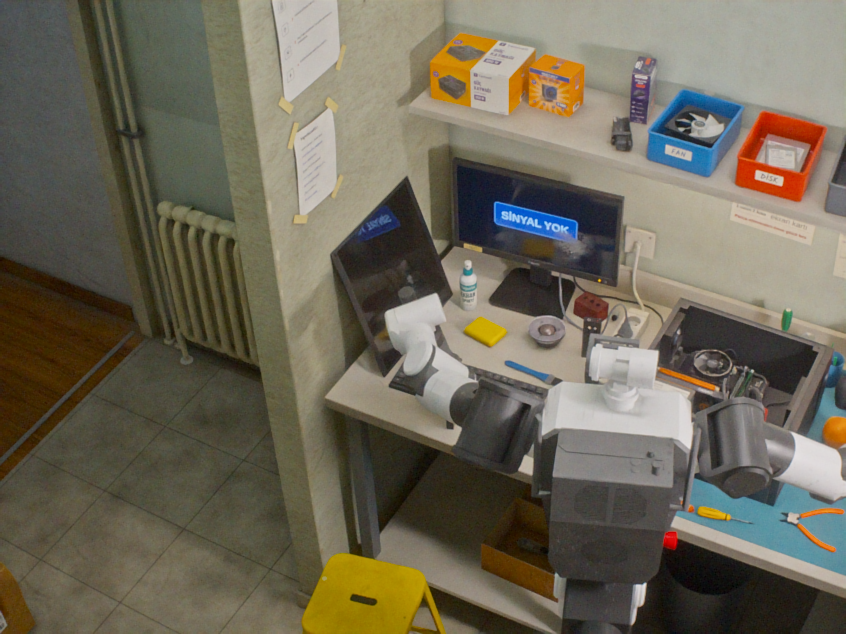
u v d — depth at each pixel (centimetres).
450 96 285.6
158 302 429.3
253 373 428.2
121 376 429.2
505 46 286.4
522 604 326.6
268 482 389.5
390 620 293.1
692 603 321.0
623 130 270.4
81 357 437.5
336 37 255.4
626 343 210.2
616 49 279.9
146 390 423.4
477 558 339.1
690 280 310.7
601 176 304.9
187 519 378.6
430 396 231.9
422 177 314.5
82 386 425.9
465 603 351.4
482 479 361.3
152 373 429.9
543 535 344.1
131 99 372.3
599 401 214.5
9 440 406.6
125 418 413.2
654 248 309.4
